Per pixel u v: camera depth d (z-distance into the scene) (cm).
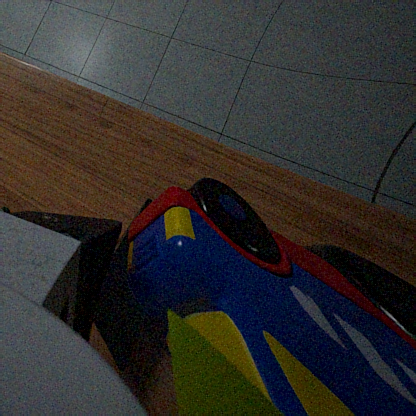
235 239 10.2
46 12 148.8
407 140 102.9
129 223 30.8
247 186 29.0
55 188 33.9
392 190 100.6
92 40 137.5
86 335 7.9
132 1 137.4
